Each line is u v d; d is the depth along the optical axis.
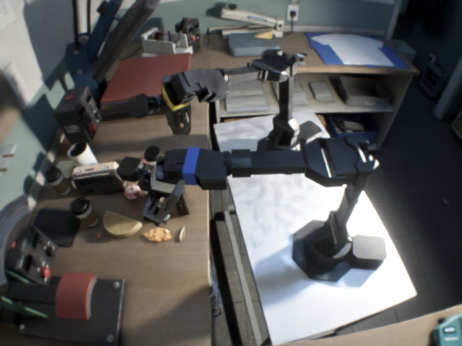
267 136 1.125
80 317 0.496
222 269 1.616
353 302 0.703
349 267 0.762
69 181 0.983
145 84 1.125
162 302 0.699
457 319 0.562
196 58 1.532
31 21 0.870
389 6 1.578
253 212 0.913
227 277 1.583
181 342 0.630
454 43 2.280
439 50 2.544
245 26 1.721
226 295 1.514
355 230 0.848
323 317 0.685
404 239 1.654
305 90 1.894
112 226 0.822
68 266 0.764
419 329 0.597
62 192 0.923
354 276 0.752
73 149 0.955
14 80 0.798
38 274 0.632
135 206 0.901
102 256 0.787
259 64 0.672
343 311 0.690
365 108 1.755
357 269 0.765
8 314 0.610
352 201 0.560
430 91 2.654
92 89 1.155
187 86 0.513
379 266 0.755
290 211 0.908
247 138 1.135
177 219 0.864
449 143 2.211
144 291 0.719
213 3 1.596
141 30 1.704
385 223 1.743
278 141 0.975
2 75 0.748
